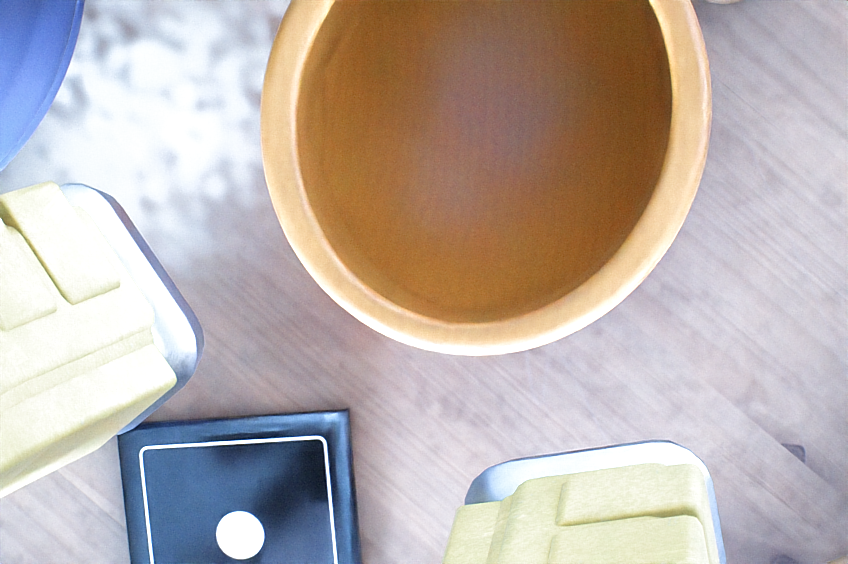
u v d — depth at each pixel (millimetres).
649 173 332
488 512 152
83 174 377
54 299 152
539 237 349
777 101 361
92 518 383
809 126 360
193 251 376
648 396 368
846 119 359
